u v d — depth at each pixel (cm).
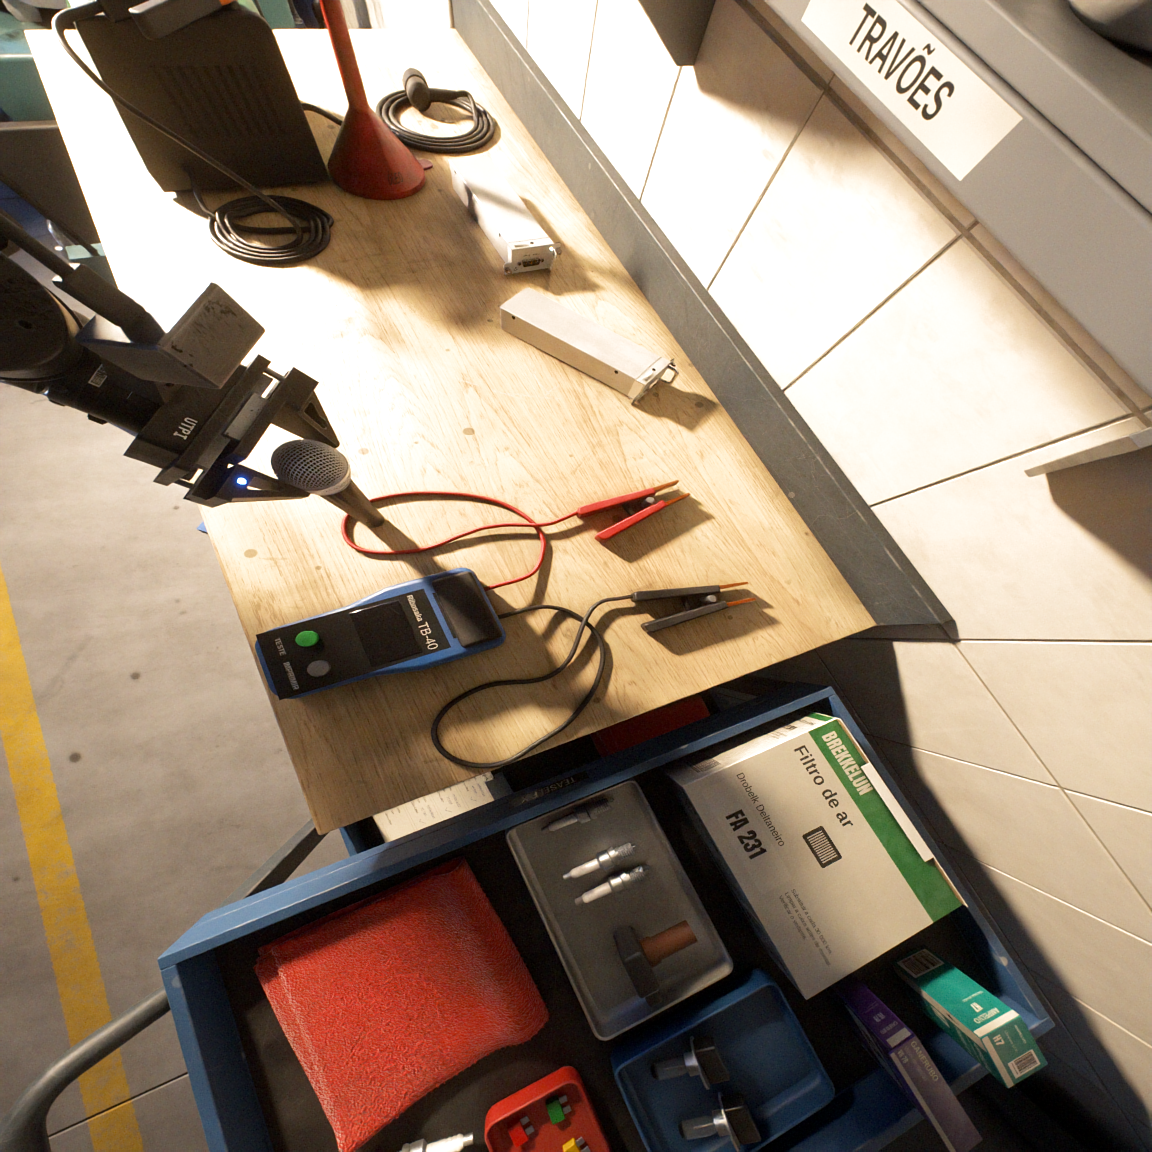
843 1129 35.6
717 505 47.5
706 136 39.6
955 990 37.5
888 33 12.7
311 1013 34.0
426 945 36.4
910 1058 31.6
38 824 100.7
